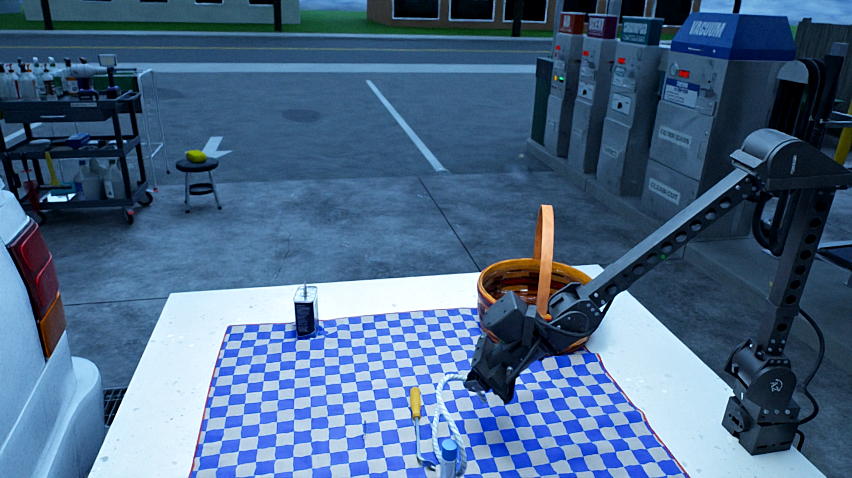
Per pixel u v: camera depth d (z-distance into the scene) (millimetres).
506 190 5210
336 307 1431
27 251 1160
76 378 1396
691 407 1113
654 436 1033
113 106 3845
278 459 955
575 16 5411
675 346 1312
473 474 937
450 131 7465
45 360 1235
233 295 1471
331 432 1019
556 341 908
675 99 3979
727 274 3505
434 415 1048
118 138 3934
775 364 936
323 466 943
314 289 1298
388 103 9292
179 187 5009
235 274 3493
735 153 860
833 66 2852
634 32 4455
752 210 3951
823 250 3002
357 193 5001
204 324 1338
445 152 6433
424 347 1278
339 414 1064
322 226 4263
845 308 3077
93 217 4290
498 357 950
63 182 4701
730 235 3994
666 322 3120
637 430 1047
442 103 9454
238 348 1251
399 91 10527
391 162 5974
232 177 5326
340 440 1001
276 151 6252
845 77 7645
